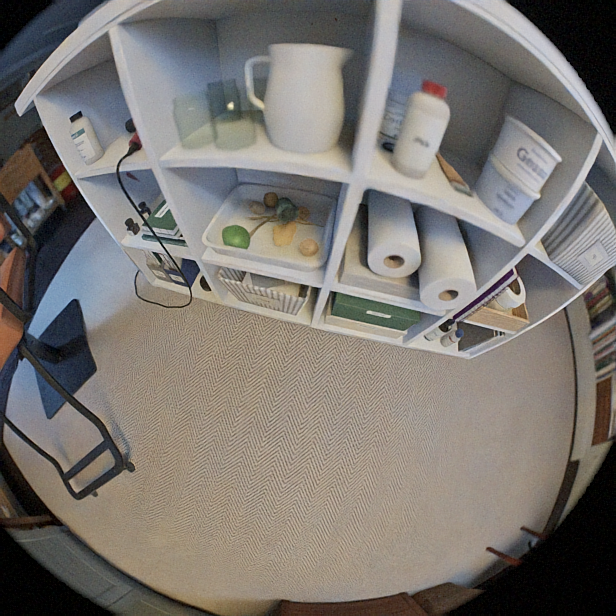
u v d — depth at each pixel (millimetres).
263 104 281
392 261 448
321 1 131
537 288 359
